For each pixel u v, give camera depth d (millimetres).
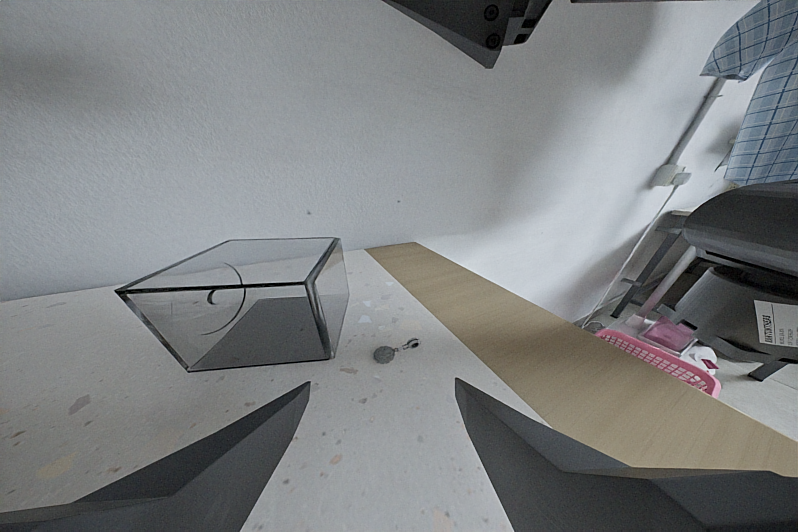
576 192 543
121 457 84
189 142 200
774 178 429
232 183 228
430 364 126
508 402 106
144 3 157
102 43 157
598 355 135
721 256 149
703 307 146
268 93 209
